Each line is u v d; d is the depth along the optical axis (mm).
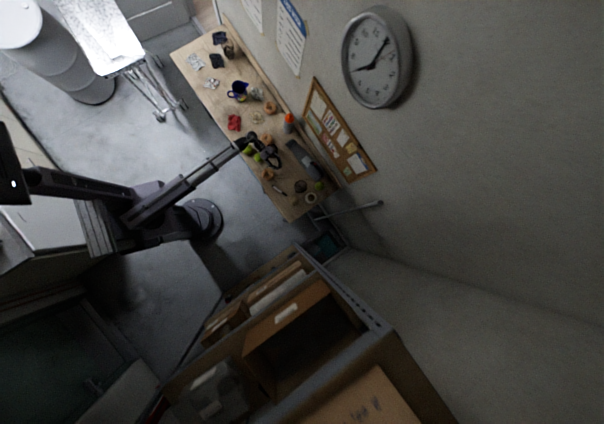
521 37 380
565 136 408
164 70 2250
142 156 2216
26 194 632
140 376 2068
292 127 1449
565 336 602
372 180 1111
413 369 457
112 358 2061
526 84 410
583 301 569
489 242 714
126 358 2173
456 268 958
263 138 1481
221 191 2303
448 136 609
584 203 445
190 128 2274
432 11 465
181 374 983
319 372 470
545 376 557
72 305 2047
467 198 682
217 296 2286
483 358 676
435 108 591
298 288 1049
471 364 682
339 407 406
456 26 446
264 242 2350
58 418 1497
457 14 433
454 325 831
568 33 336
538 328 657
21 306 1610
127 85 2207
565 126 400
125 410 1779
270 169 1480
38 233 1435
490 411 562
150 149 2226
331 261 2332
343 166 1278
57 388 1589
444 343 793
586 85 351
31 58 1556
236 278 2311
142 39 2204
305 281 1054
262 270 2245
